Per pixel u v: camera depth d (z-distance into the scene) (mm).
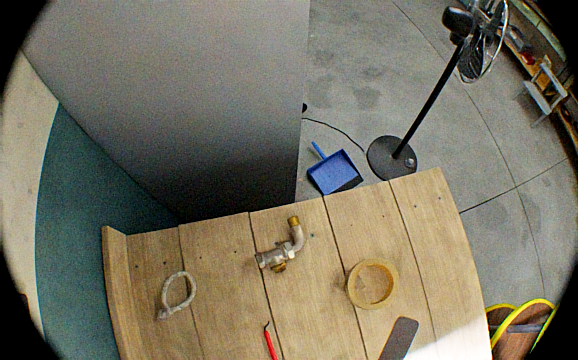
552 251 1250
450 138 1646
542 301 555
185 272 464
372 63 1925
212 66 398
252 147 651
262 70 436
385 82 1839
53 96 313
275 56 414
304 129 1640
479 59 682
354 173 1515
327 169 1524
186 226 512
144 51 326
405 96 1788
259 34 365
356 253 496
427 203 540
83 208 384
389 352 403
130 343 354
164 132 510
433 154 1586
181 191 768
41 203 263
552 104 1651
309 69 1869
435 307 441
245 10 320
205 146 596
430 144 1618
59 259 276
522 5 1524
